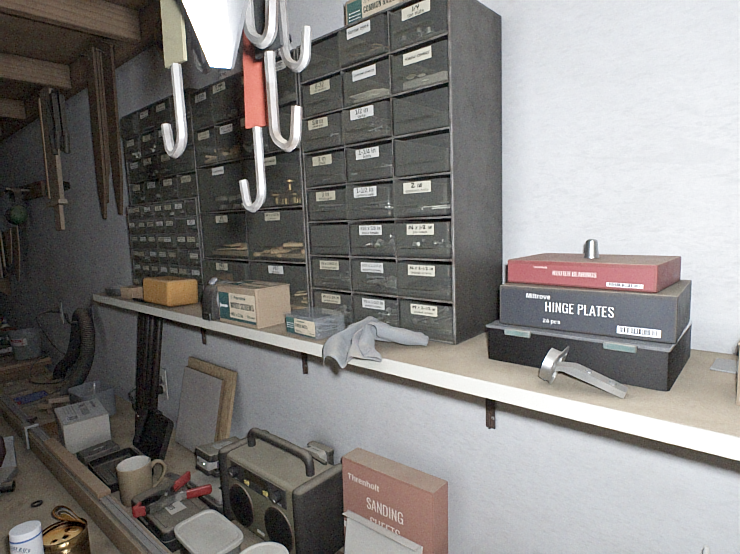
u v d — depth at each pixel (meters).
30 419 1.484
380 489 0.878
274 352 1.217
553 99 0.675
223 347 1.388
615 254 0.601
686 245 0.590
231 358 1.366
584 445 0.707
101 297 1.281
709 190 0.567
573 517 0.733
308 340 0.715
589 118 0.647
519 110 0.710
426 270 0.669
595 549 0.716
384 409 0.978
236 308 0.846
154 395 1.491
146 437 1.411
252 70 0.318
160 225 1.225
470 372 0.541
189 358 1.517
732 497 0.590
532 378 0.513
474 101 0.659
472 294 0.685
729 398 0.440
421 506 0.819
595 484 0.703
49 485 1.268
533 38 0.683
